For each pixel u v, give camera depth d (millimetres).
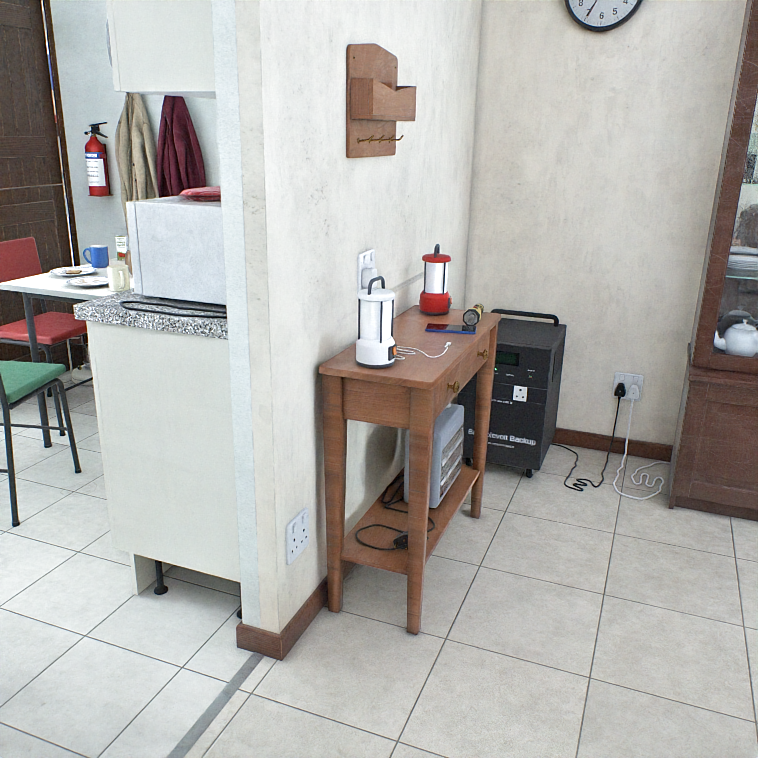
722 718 1813
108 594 2250
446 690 1888
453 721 1789
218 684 1895
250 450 1822
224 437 1931
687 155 2856
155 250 1980
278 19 1546
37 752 1680
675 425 3185
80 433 3418
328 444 2001
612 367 3212
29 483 2935
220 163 1612
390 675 1937
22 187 3799
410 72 2316
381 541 2193
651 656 2024
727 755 1705
